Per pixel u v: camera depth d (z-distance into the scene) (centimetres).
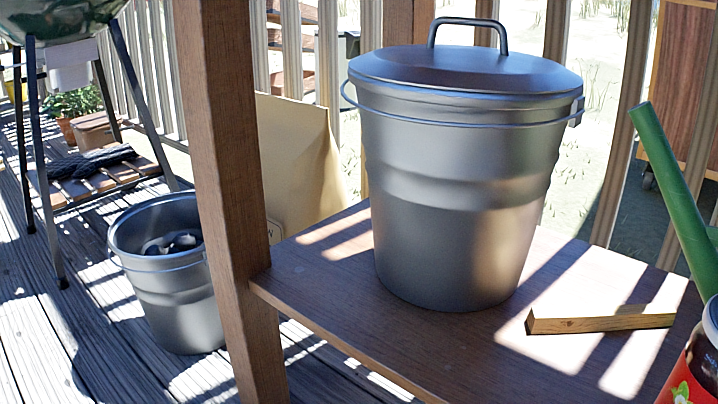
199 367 79.2
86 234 122.6
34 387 69.9
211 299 77.5
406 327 47.0
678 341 41.7
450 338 45.2
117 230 78.5
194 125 46.9
